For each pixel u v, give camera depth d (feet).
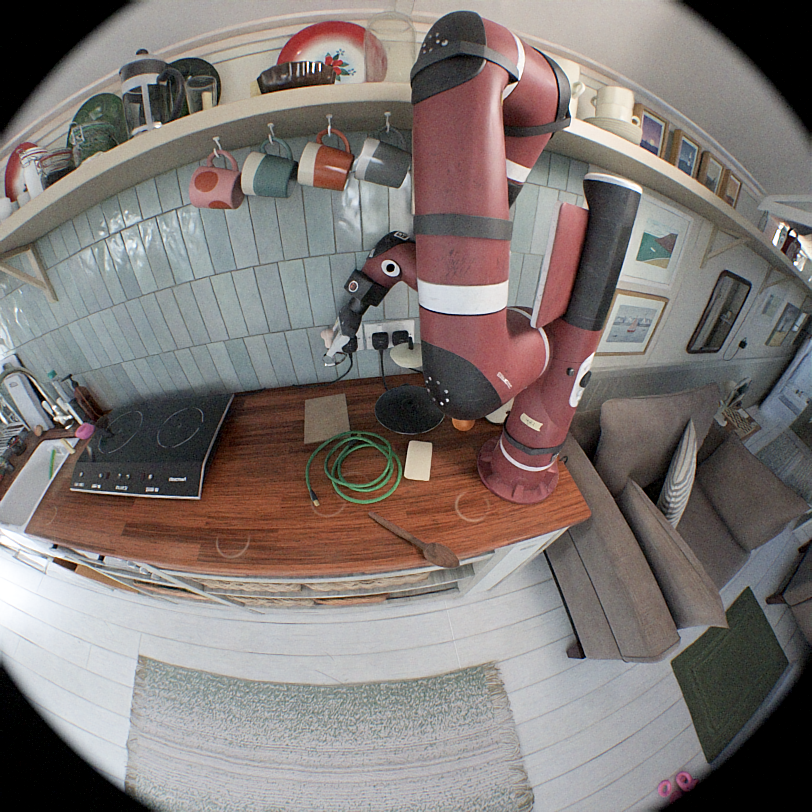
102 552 1.265
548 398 1.467
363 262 2.171
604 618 2.139
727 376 4.514
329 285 2.252
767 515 1.826
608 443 2.802
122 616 2.577
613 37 0.668
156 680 1.988
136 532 1.471
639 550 2.010
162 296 1.923
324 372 2.837
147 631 2.551
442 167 0.652
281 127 1.146
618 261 0.913
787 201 1.220
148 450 1.862
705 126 1.088
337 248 2.053
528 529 1.687
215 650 2.666
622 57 0.812
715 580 1.960
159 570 1.641
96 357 2.062
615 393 3.887
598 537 2.315
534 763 1.557
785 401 6.944
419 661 2.899
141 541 1.428
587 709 1.997
